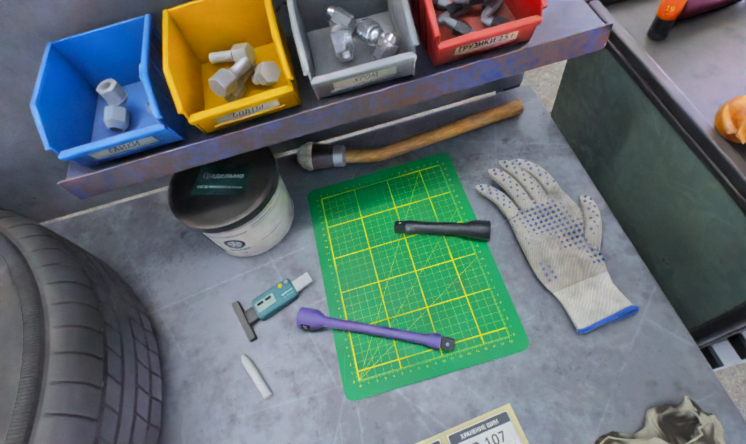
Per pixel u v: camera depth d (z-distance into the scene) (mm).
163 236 609
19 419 329
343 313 512
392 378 467
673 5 509
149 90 364
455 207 564
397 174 604
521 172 558
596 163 685
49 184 589
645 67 512
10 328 367
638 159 578
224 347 514
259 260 568
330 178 620
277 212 538
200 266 575
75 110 414
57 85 398
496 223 547
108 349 405
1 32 413
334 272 541
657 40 552
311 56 441
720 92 498
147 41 387
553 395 440
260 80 397
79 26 426
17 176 563
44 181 582
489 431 429
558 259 493
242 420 469
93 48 420
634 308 459
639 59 518
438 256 532
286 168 641
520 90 655
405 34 393
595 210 514
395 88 404
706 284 518
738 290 472
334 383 475
